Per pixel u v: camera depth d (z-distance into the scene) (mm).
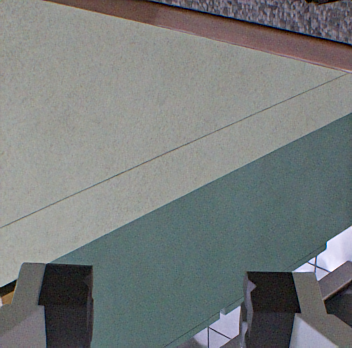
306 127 1172
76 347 161
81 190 901
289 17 449
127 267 1109
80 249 1031
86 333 159
